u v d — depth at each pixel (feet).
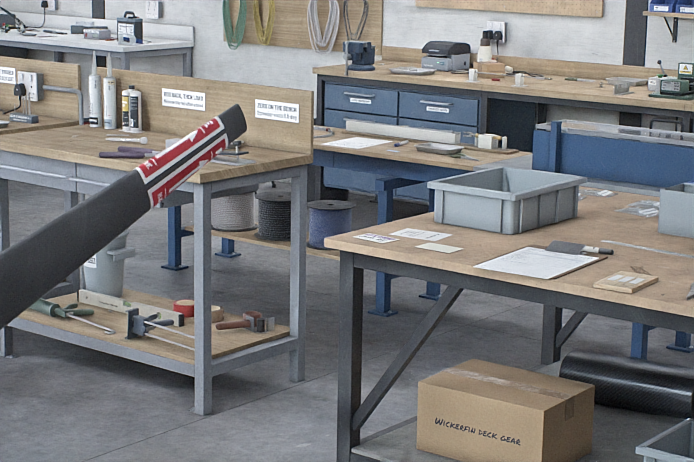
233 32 33.813
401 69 28.764
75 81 21.234
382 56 30.981
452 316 22.613
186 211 30.168
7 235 19.920
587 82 27.424
